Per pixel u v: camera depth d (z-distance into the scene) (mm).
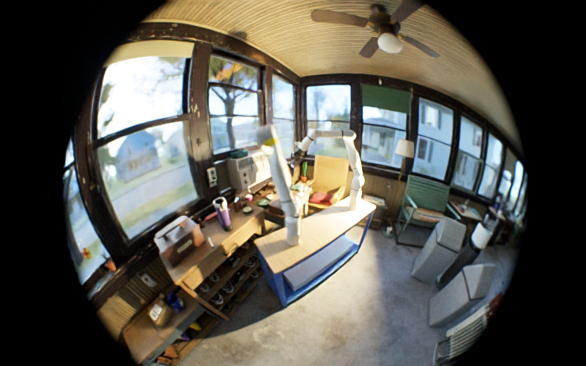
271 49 997
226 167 1216
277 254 799
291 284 1064
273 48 979
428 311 581
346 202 1377
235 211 1080
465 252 546
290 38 789
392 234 1742
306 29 626
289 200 707
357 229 2051
